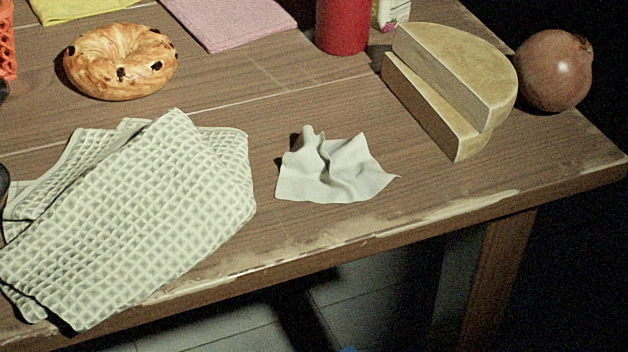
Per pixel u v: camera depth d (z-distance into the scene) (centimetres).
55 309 57.9
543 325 158.4
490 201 71.3
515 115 80.2
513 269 88.5
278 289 162.1
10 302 60.9
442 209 70.2
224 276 63.7
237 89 81.3
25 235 62.3
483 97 72.9
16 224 65.6
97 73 76.9
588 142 77.7
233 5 91.6
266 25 88.8
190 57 84.9
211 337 153.0
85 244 61.9
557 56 75.6
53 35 86.8
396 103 80.7
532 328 157.8
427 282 165.1
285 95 80.9
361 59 86.0
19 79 81.0
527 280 166.6
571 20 240.7
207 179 64.5
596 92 215.0
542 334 156.8
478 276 86.5
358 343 153.5
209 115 78.1
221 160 70.4
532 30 235.7
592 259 171.6
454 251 89.0
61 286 59.0
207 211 63.6
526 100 79.1
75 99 79.0
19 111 77.3
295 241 66.7
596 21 241.0
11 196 68.4
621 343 156.1
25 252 61.4
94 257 60.8
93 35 80.7
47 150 73.5
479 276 86.6
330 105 80.0
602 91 215.5
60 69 82.5
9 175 66.7
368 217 69.1
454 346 94.7
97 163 65.5
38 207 65.6
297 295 161.2
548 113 80.7
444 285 93.1
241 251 65.7
